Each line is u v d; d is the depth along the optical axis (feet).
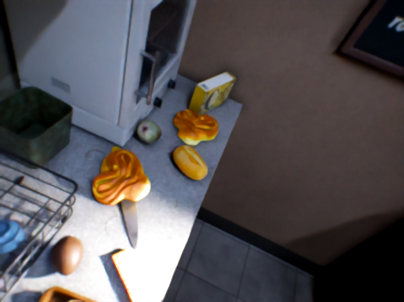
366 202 4.587
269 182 4.944
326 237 5.359
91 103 2.786
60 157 2.846
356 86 3.552
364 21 3.045
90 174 2.819
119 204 2.711
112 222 2.594
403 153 3.913
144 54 2.347
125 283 2.290
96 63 2.476
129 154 2.792
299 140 4.244
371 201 4.547
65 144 2.898
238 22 3.496
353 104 3.694
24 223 2.413
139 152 3.129
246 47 3.643
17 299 2.117
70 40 2.417
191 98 3.902
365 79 3.477
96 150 3.000
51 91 2.850
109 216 2.619
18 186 2.579
